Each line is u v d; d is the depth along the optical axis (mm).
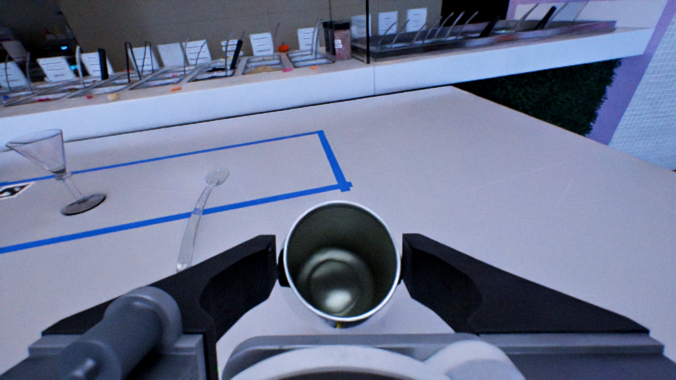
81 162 654
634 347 62
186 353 64
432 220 373
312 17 2435
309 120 761
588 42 1087
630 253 300
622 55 1153
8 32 2355
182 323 71
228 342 257
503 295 82
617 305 254
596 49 1111
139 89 991
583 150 493
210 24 2303
